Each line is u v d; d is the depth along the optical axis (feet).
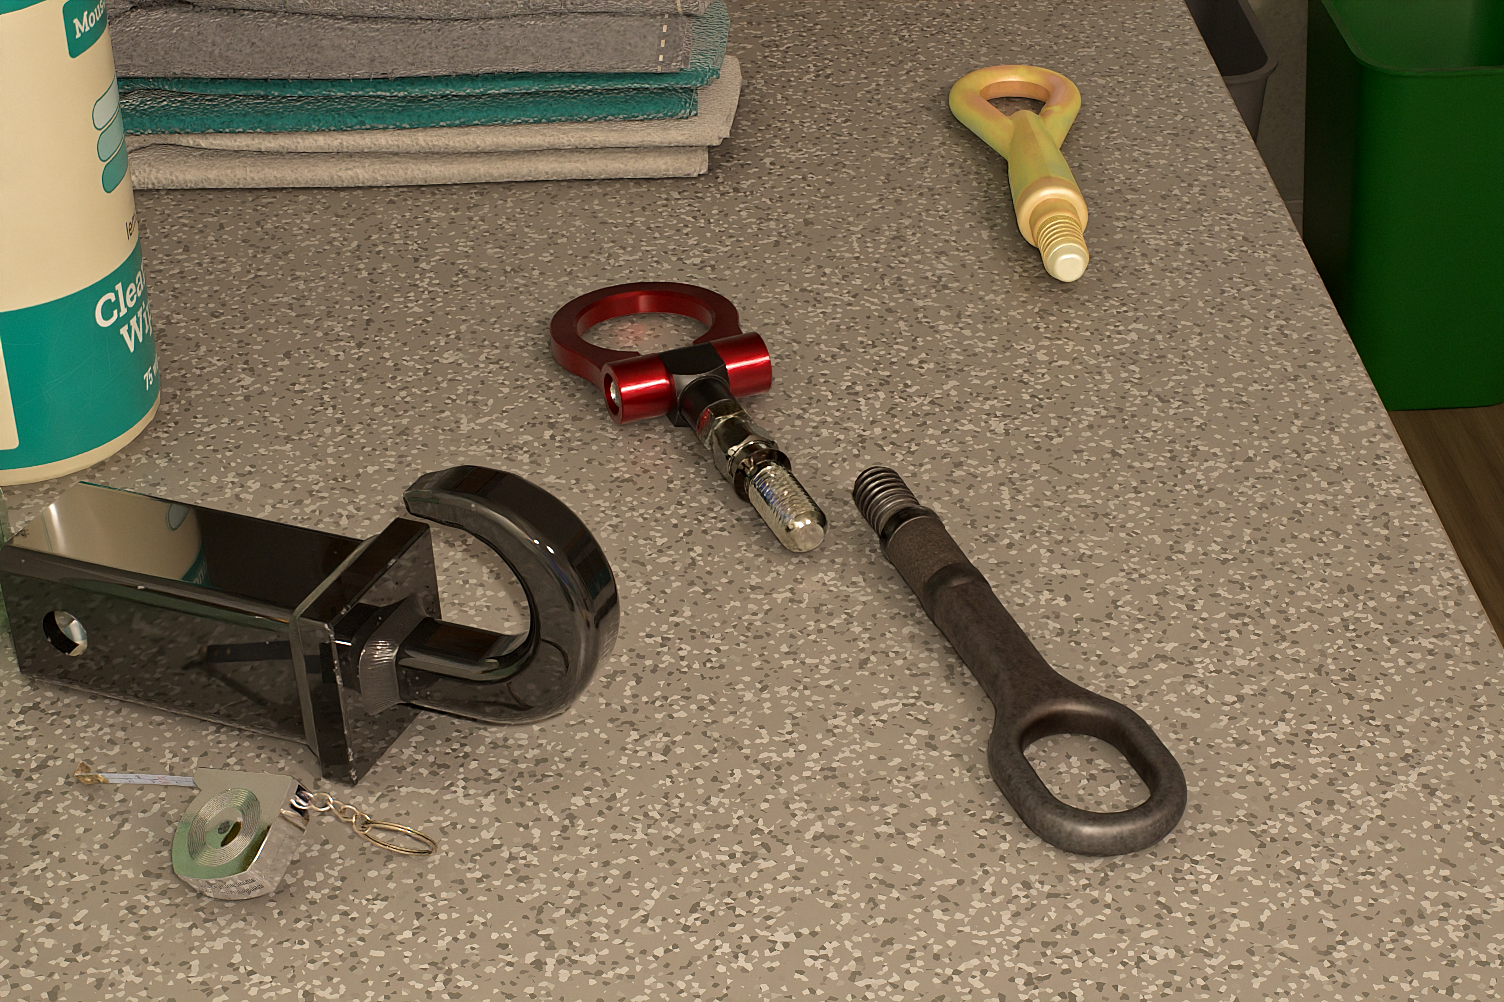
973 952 2.617
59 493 3.304
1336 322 3.610
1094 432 3.390
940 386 3.486
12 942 2.645
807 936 2.639
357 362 3.554
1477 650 3.007
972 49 4.343
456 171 3.963
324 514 3.259
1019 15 4.452
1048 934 2.637
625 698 2.954
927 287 3.702
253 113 3.924
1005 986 2.578
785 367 3.530
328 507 3.271
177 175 3.959
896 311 3.648
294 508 3.271
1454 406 9.183
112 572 2.859
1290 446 3.358
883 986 2.580
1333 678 2.968
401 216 3.892
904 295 3.684
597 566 2.691
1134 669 2.986
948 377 3.505
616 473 3.326
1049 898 2.679
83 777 2.829
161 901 2.692
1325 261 9.277
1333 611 3.071
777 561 3.166
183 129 3.924
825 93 4.215
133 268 3.308
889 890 2.692
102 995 2.583
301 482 3.318
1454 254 8.837
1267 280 3.706
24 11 3.030
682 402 3.373
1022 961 2.606
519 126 3.947
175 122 3.923
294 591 2.808
